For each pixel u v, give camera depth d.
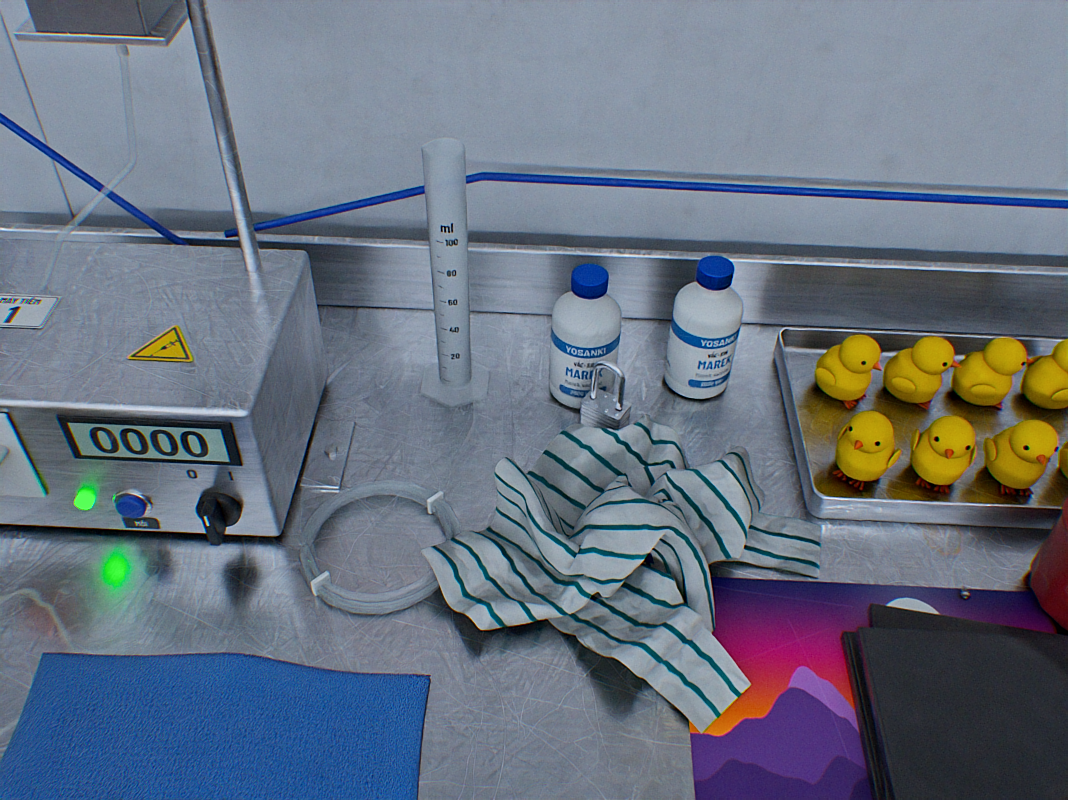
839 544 0.797
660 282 0.970
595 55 0.896
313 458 0.848
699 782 0.648
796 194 0.888
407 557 0.778
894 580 0.772
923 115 0.923
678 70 0.903
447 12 0.874
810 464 0.821
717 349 0.872
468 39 0.890
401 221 1.030
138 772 0.642
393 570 0.768
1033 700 0.667
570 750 0.663
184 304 0.767
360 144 0.969
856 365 0.873
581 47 0.891
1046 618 0.748
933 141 0.941
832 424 0.894
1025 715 0.658
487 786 0.644
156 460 0.717
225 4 0.877
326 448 0.851
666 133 0.947
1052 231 1.005
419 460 0.854
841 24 0.867
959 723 0.653
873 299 0.973
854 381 0.889
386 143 0.967
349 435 0.869
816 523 0.812
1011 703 0.665
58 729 0.662
